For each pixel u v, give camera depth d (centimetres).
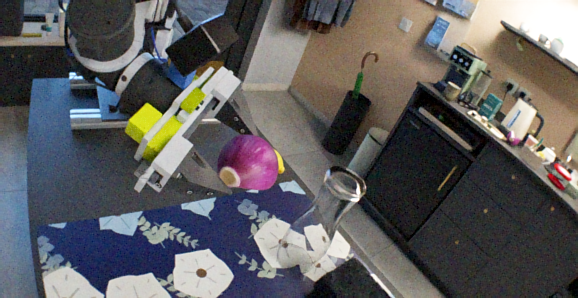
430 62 198.2
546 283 100.9
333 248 55.4
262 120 248.5
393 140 173.2
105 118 57.5
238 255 47.4
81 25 21.7
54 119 55.8
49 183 43.4
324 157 234.6
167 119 29.5
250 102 266.7
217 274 43.1
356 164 219.3
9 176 115.8
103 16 22.5
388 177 176.3
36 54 144.6
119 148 57.3
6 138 132.0
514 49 152.3
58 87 64.6
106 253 38.5
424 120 157.4
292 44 280.2
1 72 135.3
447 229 146.6
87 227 40.5
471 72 148.5
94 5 22.4
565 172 106.8
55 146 50.3
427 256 155.1
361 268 46.1
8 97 145.4
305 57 292.1
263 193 62.0
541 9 135.5
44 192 41.6
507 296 116.1
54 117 56.3
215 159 65.7
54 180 44.4
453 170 141.4
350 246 57.3
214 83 36.1
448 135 148.8
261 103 272.2
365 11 236.9
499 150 125.8
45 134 51.5
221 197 57.0
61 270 33.0
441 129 152.3
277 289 44.2
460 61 149.4
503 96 160.3
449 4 178.8
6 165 119.5
